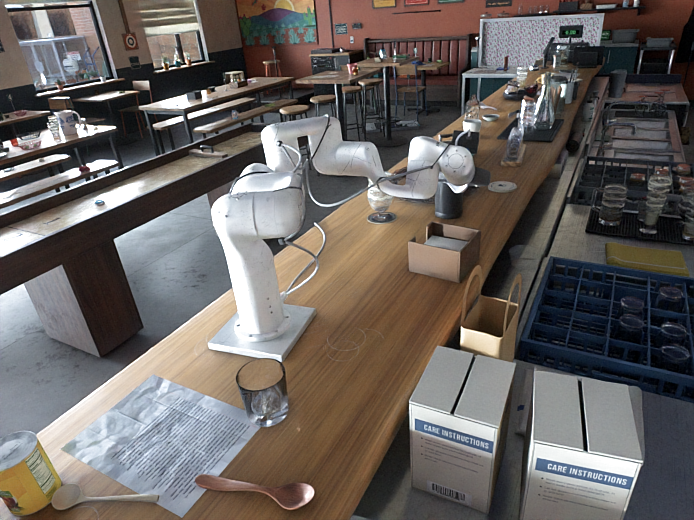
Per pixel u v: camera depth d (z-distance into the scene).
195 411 0.893
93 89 7.648
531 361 1.270
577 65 4.276
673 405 1.025
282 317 1.076
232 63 10.236
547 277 1.530
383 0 8.576
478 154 2.181
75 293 2.570
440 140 1.483
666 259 1.666
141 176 3.277
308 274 1.319
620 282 1.551
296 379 0.951
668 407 1.022
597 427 0.720
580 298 1.434
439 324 1.076
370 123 7.472
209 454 0.803
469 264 1.261
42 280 2.670
